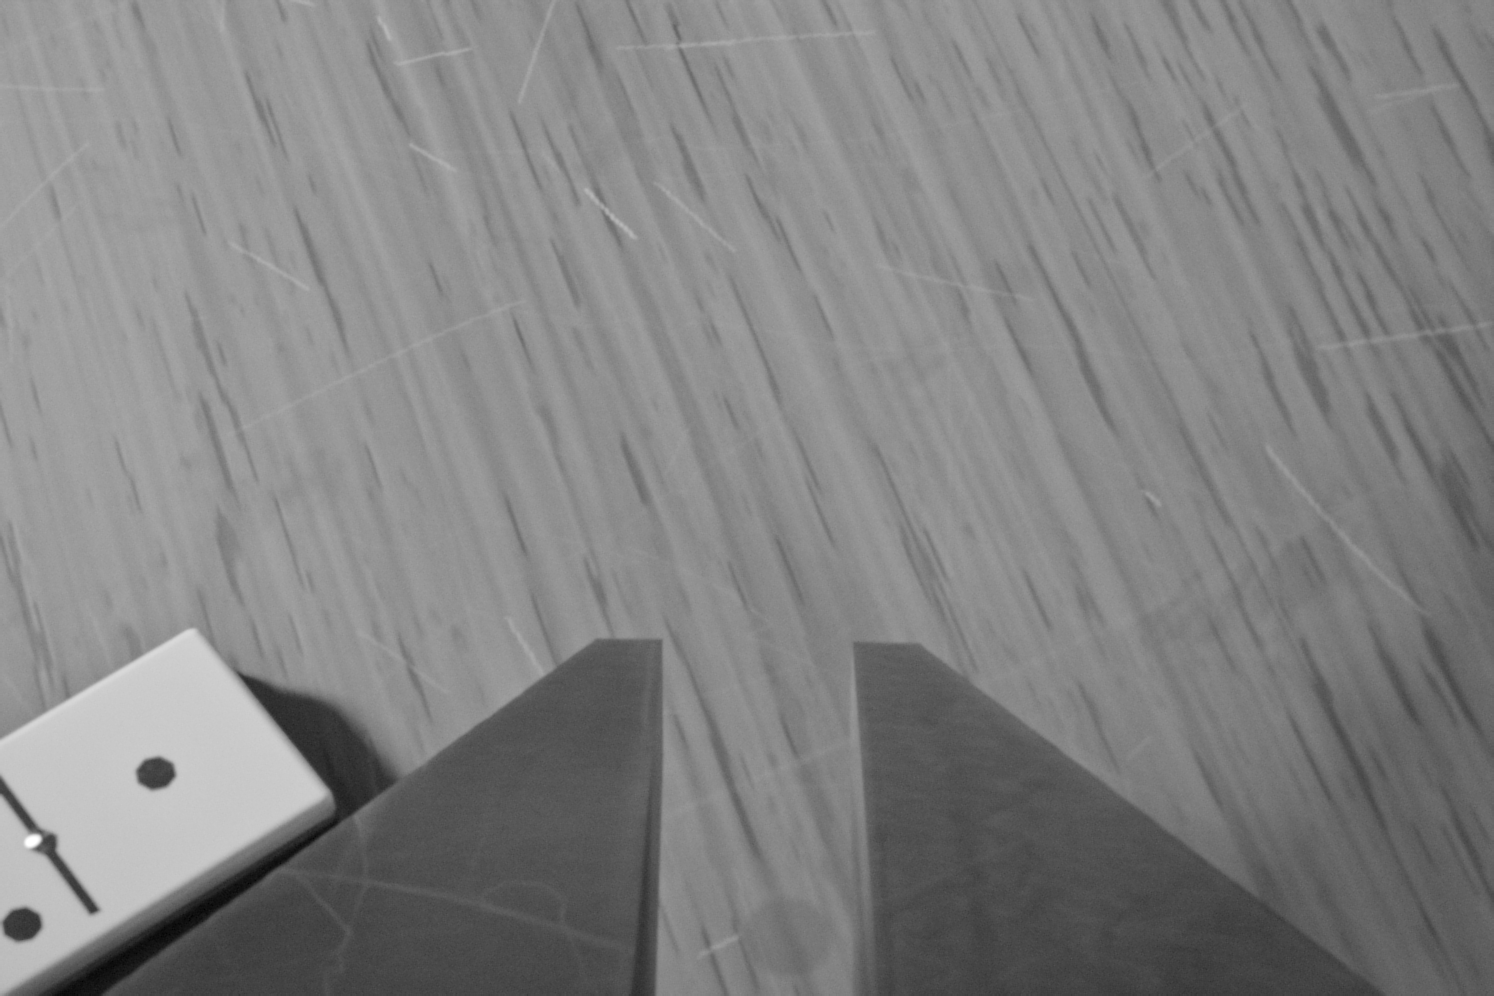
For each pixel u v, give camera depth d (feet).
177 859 1.127
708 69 1.326
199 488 1.236
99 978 1.135
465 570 1.212
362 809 0.404
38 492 1.238
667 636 1.193
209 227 1.298
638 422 1.241
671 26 1.338
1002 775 0.414
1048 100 1.310
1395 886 1.129
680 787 1.162
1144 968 0.359
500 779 0.413
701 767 1.165
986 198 1.286
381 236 1.291
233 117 1.325
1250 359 1.242
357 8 1.351
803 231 1.283
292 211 1.300
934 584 1.199
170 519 1.229
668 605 1.200
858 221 1.284
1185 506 1.210
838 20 1.336
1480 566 1.191
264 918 0.373
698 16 1.340
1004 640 1.185
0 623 1.210
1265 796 1.149
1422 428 1.223
